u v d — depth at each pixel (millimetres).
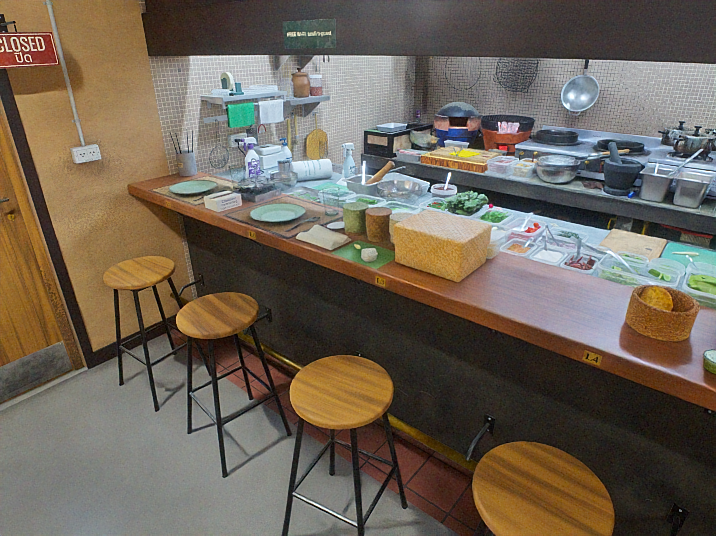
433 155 3460
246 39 1815
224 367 2528
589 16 1059
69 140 2137
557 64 3454
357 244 1645
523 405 1609
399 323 1862
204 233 2614
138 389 2362
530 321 1181
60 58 2000
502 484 1080
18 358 2262
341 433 2092
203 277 2807
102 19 2100
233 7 1799
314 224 1826
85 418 2171
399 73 3959
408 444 2031
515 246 1657
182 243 2769
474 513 1721
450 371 1775
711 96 2927
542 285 1359
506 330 1217
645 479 1405
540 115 3665
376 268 1468
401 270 1455
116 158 2330
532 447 1179
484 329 1604
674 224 2561
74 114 2107
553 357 1468
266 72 2898
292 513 1727
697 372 987
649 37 1000
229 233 2444
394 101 4013
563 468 1118
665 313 1066
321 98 3060
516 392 1609
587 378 1417
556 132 3522
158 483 1844
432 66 4108
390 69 3849
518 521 993
